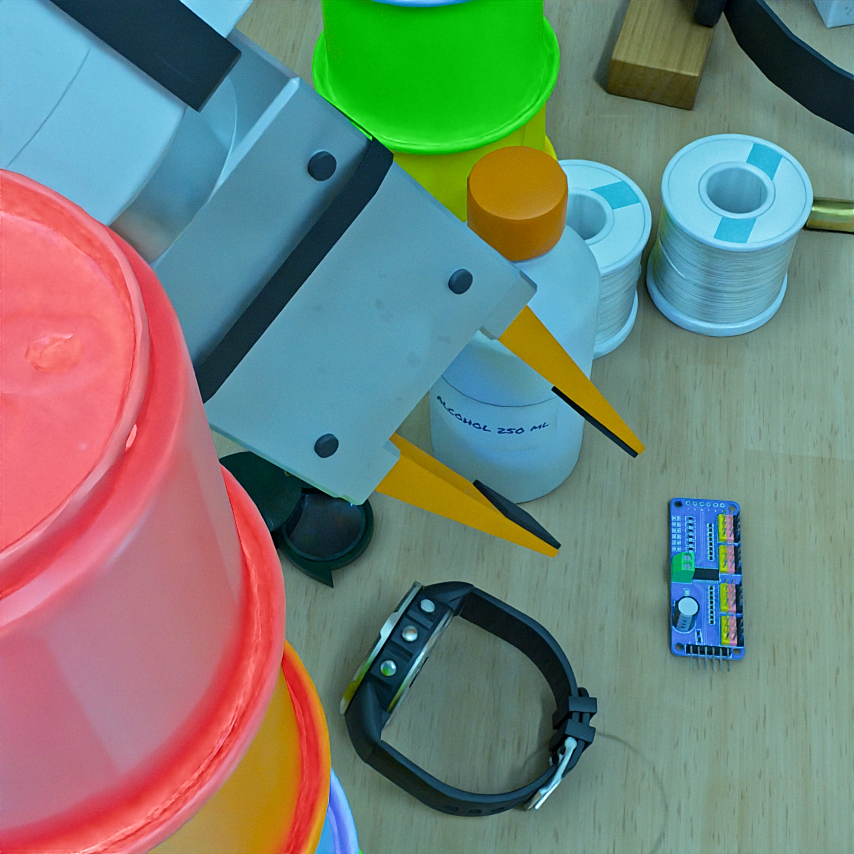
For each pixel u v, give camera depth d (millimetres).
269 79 279
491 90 524
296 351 312
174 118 244
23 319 167
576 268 451
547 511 533
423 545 527
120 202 244
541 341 374
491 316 352
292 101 277
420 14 488
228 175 278
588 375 491
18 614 147
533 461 507
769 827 467
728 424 551
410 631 452
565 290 447
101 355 164
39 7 221
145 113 240
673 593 510
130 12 228
